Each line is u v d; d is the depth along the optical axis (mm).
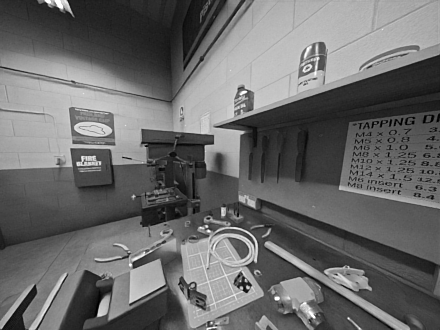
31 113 1368
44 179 1463
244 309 274
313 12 465
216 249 440
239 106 598
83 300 208
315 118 480
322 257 409
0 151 1289
